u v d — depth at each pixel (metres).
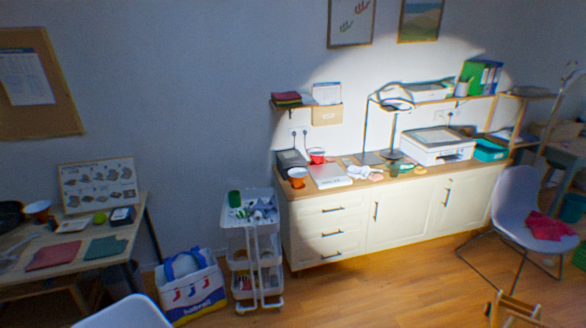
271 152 2.264
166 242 2.365
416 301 2.120
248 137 2.159
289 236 2.062
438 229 2.457
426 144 2.196
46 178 1.908
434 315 2.020
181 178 2.158
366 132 2.353
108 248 1.576
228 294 2.210
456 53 2.322
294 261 2.154
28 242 1.651
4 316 2.017
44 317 1.977
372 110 2.343
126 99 1.830
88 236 1.688
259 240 2.076
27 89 1.664
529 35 2.434
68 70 1.684
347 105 2.263
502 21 2.307
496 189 2.100
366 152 2.462
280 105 1.881
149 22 1.688
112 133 1.895
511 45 2.429
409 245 2.627
